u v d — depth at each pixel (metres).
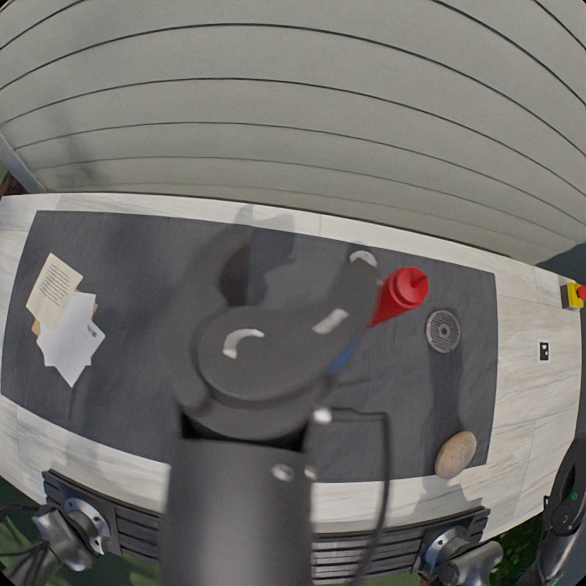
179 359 0.106
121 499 0.376
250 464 0.091
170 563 0.063
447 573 0.263
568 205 0.564
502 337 0.548
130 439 0.414
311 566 0.076
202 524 0.073
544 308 0.587
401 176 0.635
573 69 0.193
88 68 0.315
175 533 0.072
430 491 0.445
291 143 0.569
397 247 0.567
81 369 0.431
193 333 0.115
